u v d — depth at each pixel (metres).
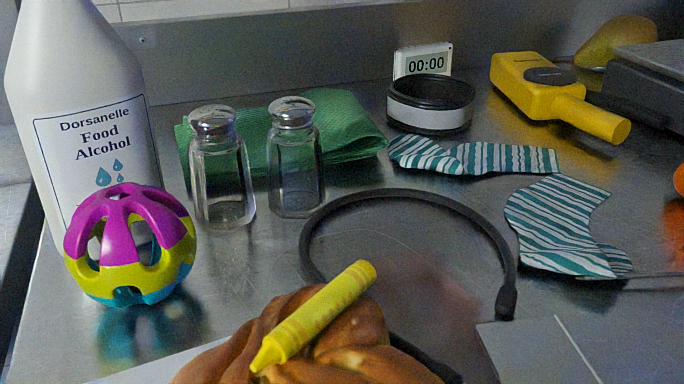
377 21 0.740
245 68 0.717
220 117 0.430
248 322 0.329
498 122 0.650
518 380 0.323
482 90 0.739
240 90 0.729
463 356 0.349
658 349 0.352
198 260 0.435
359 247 0.447
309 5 0.725
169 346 0.359
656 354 0.348
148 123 0.419
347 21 0.728
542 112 0.637
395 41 0.761
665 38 0.898
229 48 0.699
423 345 0.357
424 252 0.440
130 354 0.353
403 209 0.494
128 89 0.396
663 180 0.532
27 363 0.348
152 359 0.350
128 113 0.400
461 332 0.366
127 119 0.401
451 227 0.469
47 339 0.365
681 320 0.373
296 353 0.293
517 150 0.580
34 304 0.394
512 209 0.486
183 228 0.370
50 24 0.358
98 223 0.397
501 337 0.352
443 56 0.695
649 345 0.355
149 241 0.455
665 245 0.444
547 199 0.498
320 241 0.454
